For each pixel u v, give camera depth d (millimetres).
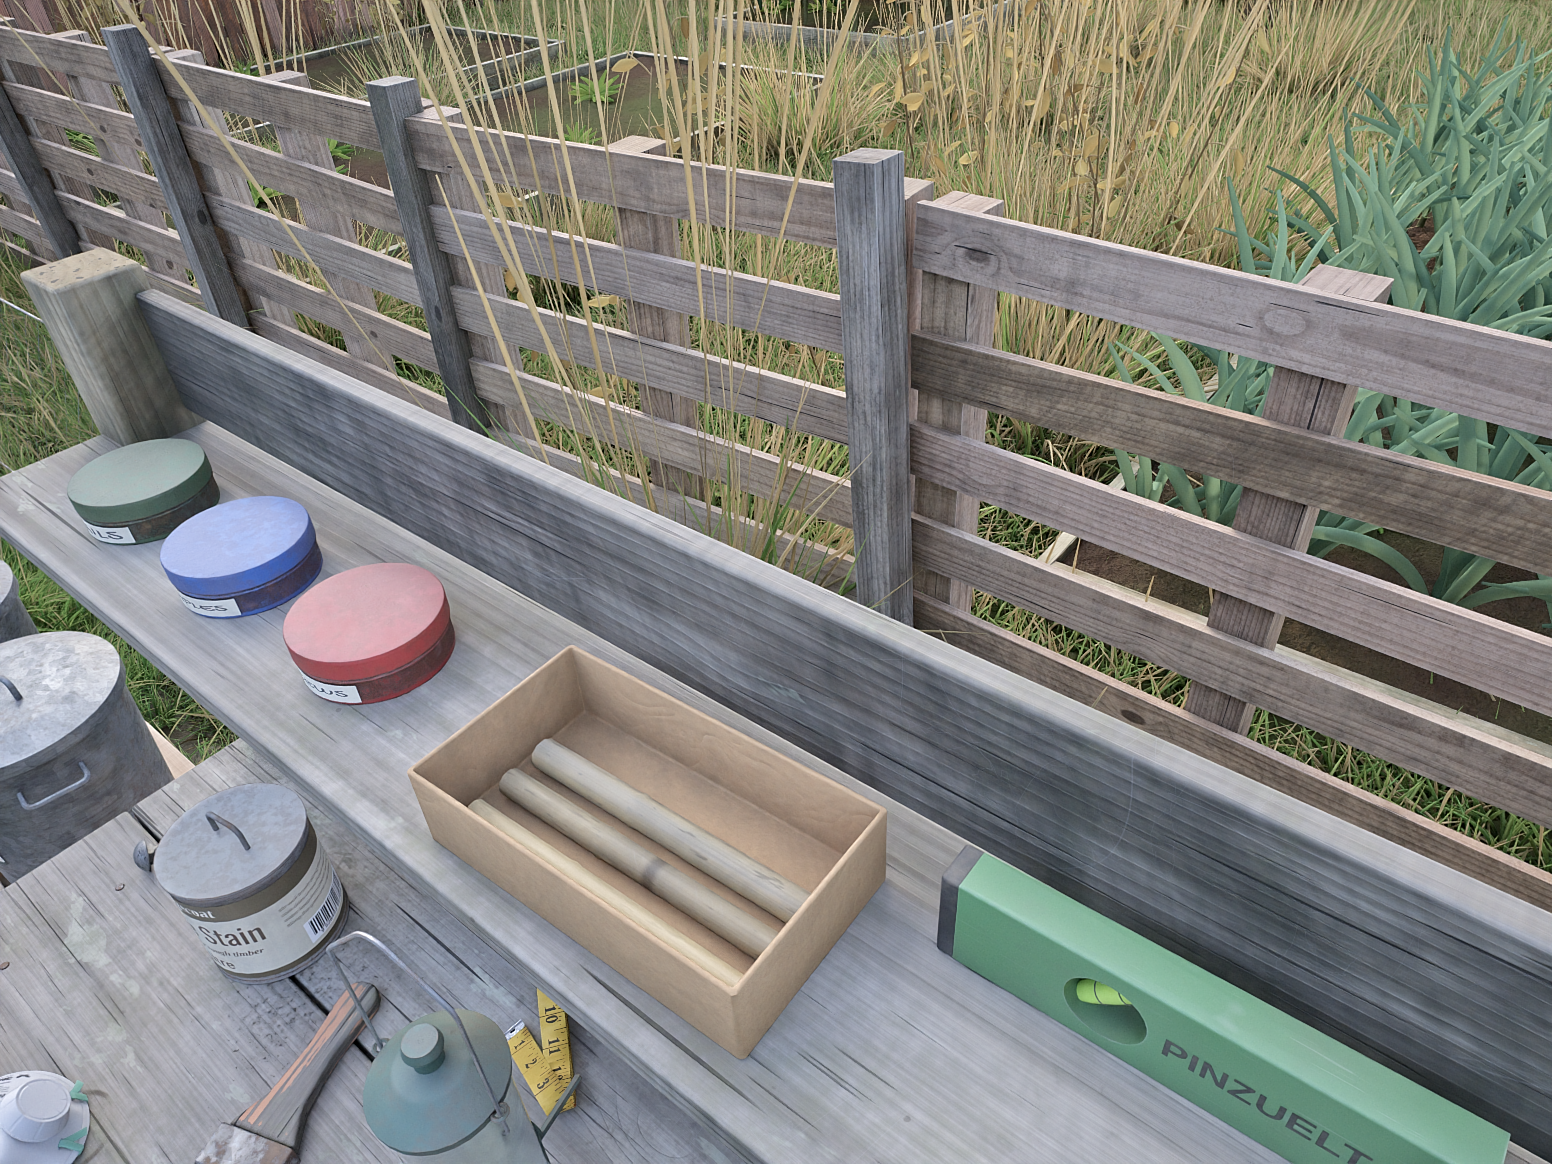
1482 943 337
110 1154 776
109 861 990
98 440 879
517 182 2088
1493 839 1867
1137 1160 392
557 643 643
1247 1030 375
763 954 412
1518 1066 353
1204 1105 403
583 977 464
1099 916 415
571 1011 466
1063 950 407
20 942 925
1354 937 369
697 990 418
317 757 578
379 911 929
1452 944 344
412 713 602
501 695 609
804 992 453
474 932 504
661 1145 759
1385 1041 385
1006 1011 441
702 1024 434
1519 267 2447
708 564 505
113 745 1363
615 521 538
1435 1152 340
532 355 2978
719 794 538
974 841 483
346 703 609
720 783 540
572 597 610
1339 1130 362
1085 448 2787
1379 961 368
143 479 755
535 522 592
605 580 576
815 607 471
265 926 841
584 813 514
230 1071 821
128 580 719
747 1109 415
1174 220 3455
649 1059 434
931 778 479
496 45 6836
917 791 491
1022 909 419
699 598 525
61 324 803
